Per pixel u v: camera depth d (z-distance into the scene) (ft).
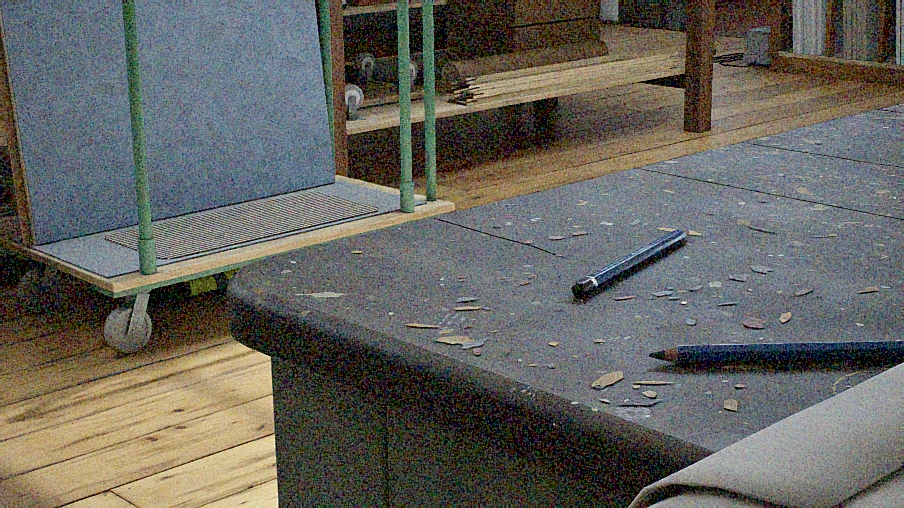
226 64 10.768
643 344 2.041
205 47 10.632
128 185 10.282
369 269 2.423
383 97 14.165
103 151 10.126
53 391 8.789
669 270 2.393
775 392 1.856
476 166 14.775
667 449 1.707
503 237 2.610
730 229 2.642
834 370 1.930
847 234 2.589
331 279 2.370
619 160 14.970
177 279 9.401
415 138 16.245
